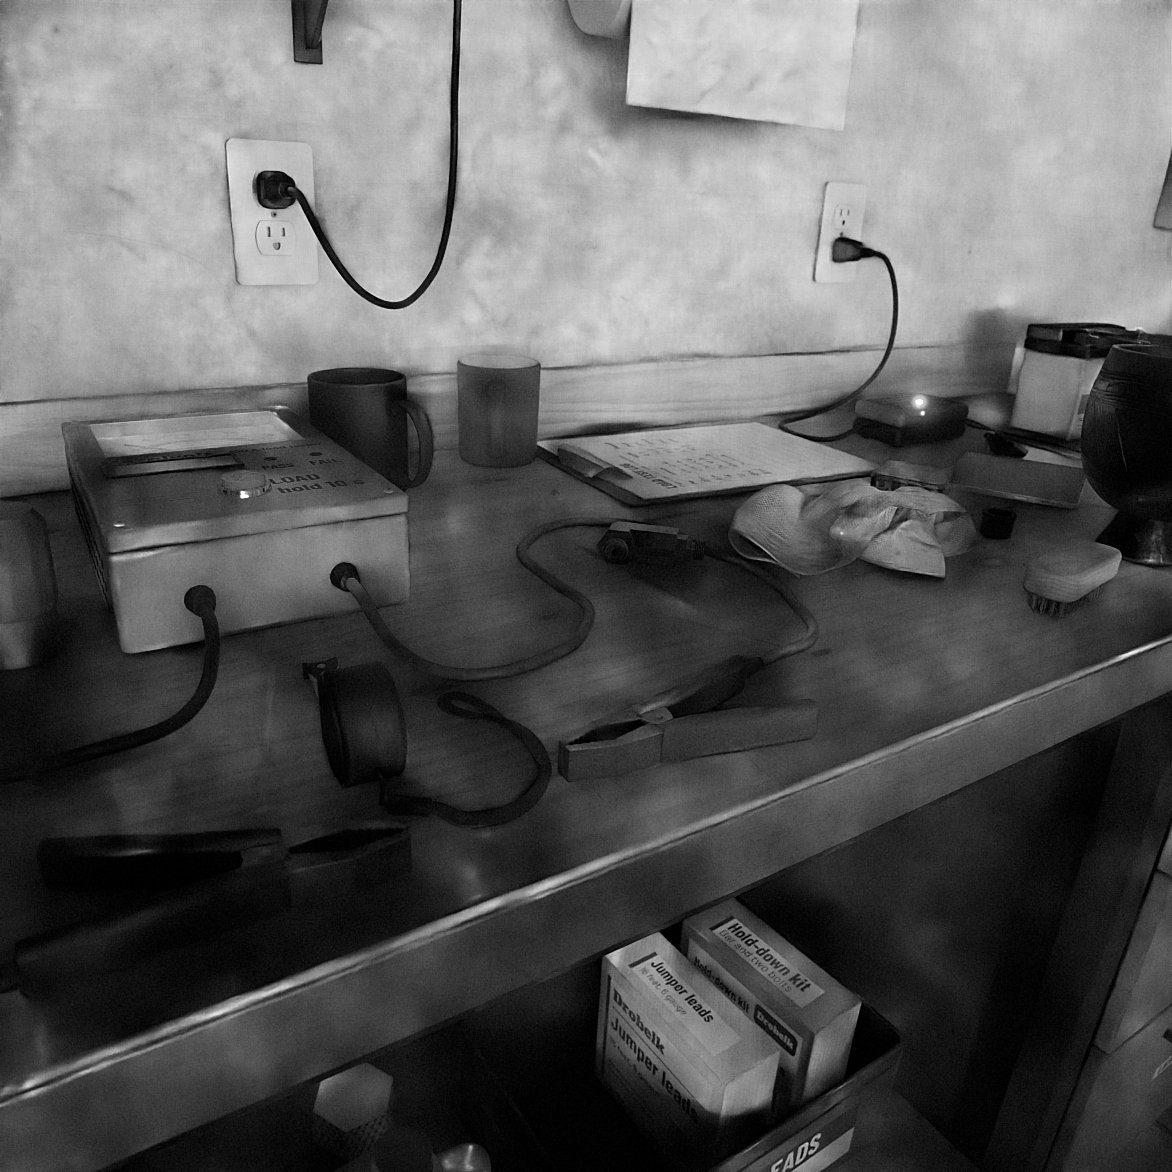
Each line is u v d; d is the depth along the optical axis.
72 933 0.292
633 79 0.798
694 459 0.940
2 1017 0.285
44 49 0.675
